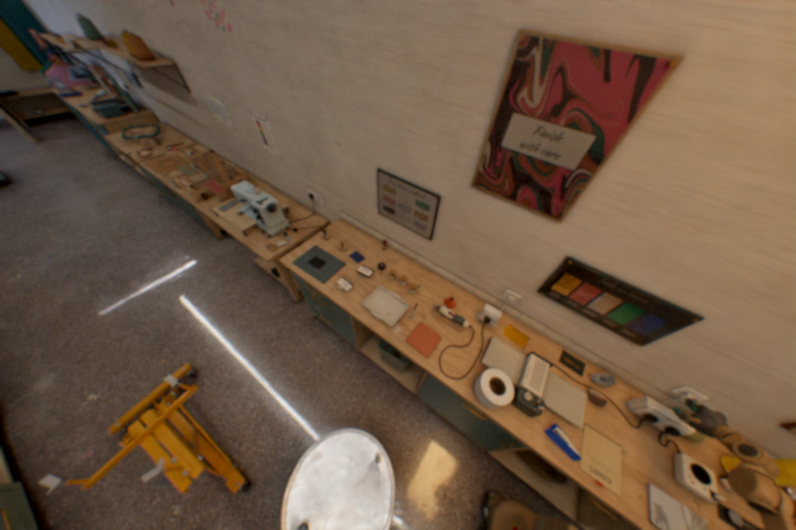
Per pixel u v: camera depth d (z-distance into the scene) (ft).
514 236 3.667
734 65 1.746
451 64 2.768
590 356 4.222
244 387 6.102
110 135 8.911
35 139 12.887
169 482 4.888
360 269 5.185
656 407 3.522
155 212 9.989
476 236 4.095
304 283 5.671
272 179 7.339
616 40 1.984
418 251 5.295
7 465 4.809
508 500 4.555
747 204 2.116
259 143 6.454
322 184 5.890
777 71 1.666
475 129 3.049
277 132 5.646
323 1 3.174
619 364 3.995
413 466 5.368
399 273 5.275
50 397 5.639
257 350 6.719
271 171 7.051
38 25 11.252
